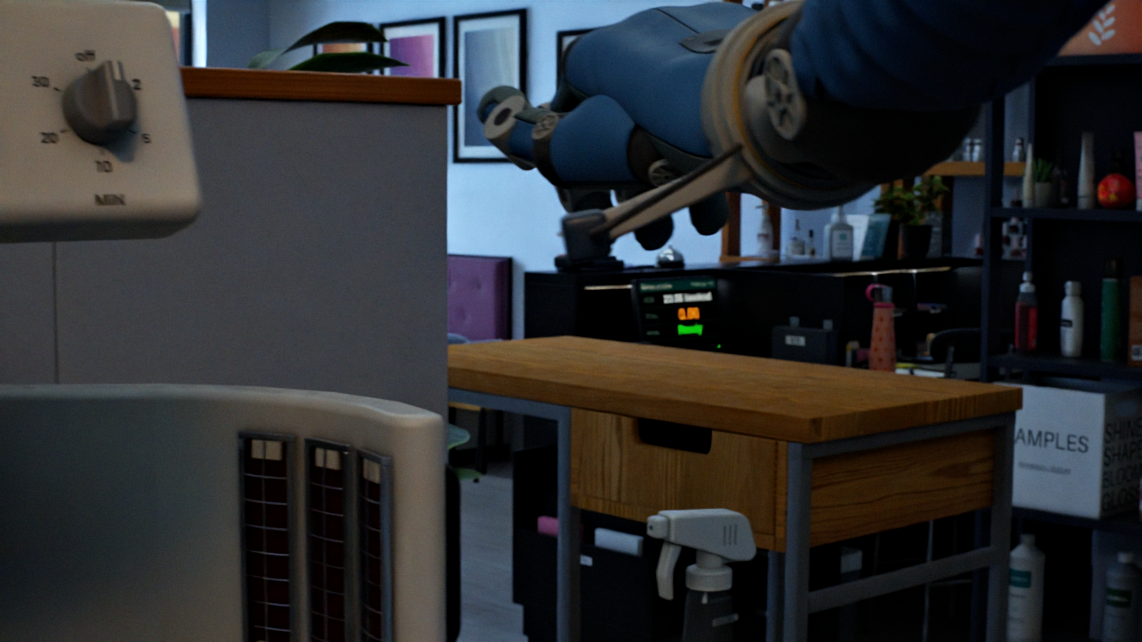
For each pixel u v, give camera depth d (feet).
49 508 3.662
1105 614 11.561
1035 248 12.359
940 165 18.203
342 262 5.553
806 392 8.032
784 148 2.203
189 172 2.496
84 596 3.689
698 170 2.164
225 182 5.228
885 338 14.817
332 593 3.497
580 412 8.280
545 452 14.324
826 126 2.018
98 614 3.696
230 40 29.307
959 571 8.083
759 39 2.282
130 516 3.685
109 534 3.683
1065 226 12.300
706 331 14.759
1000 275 12.058
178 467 3.674
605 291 15.095
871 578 7.703
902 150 2.012
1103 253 12.079
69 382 4.913
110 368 5.003
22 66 2.355
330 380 5.554
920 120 1.990
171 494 3.683
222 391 3.660
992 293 12.002
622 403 8.066
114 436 3.665
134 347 5.053
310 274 5.470
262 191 5.323
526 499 14.215
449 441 6.954
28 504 3.655
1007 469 8.293
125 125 2.364
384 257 5.668
